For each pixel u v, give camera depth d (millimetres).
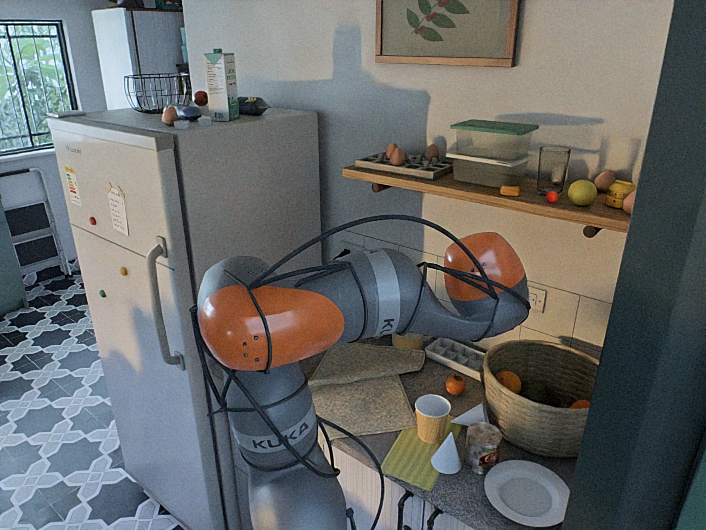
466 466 1254
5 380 3076
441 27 1435
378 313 763
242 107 1684
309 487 889
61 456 2510
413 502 1289
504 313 814
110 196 1592
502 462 1240
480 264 810
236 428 806
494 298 808
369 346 1734
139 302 1689
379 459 1279
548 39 1284
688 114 520
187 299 1541
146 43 3736
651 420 638
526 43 1321
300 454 836
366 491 1398
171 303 1550
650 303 598
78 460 2487
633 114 1216
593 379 1382
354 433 1360
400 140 1652
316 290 718
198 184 1473
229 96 1551
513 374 1392
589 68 1246
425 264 803
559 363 1456
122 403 2075
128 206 1539
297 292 706
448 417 1416
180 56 3966
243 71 2011
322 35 1720
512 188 1243
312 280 734
